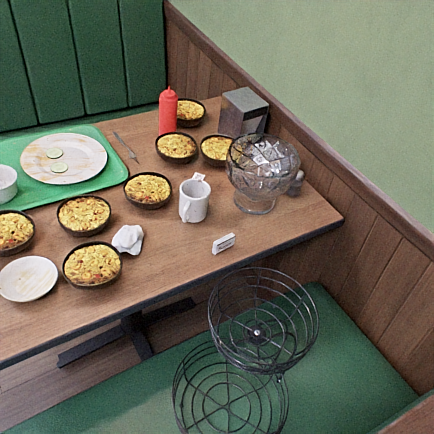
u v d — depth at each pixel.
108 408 1.189
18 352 0.971
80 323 1.029
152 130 1.557
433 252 1.152
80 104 1.985
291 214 1.348
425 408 0.634
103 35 1.886
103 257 1.093
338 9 1.204
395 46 1.093
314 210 1.372
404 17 1.055
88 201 1.212
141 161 1.438
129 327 1.751
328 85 1.305
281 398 1.253
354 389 1.298
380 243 1.305
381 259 1.320
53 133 1.458
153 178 1.307
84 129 1.496
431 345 1.263
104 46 1.910
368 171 1.270
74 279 1.045
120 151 1.460
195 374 1.257
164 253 1.192
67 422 1.159
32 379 1.684
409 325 1.308
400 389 1.320
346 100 1.264
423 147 1.105
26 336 0.997
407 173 1.164
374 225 1.303
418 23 1.031
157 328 1.871
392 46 1.100
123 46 1.960
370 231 1.327
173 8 1.910
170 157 1.387
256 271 1.977
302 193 1.419
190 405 1.213
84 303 1.065
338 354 1.365
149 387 1.236
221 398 1.234
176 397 1.224
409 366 1.359
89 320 1.037
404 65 1.087
